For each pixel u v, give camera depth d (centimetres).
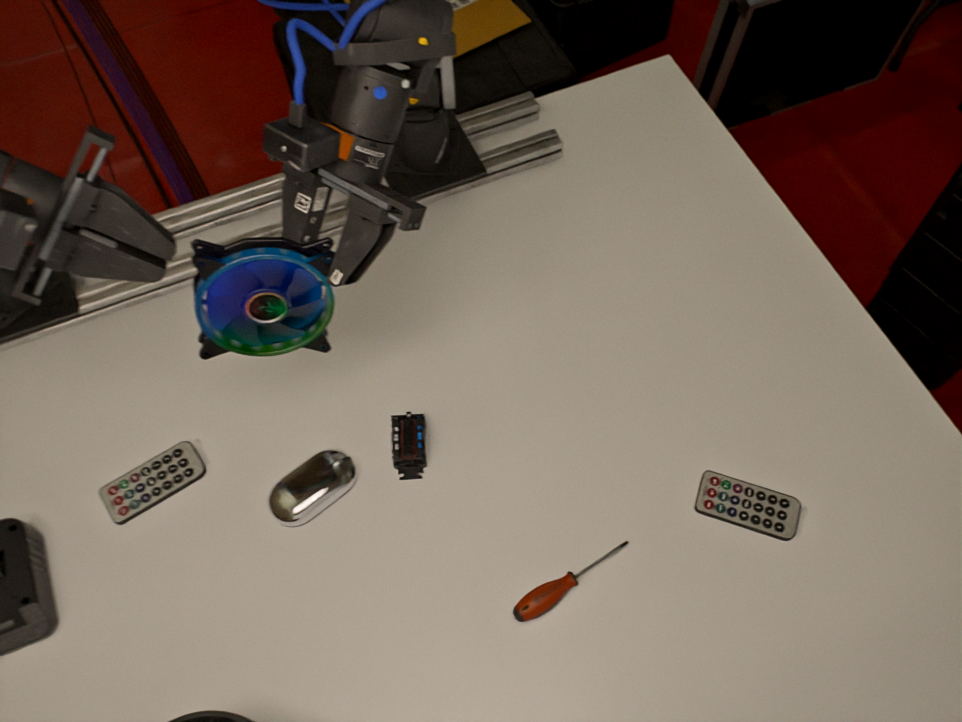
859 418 101.8
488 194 118.0
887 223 221.0
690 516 96.1
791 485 97.8
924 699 86.9
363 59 66.5
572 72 203.2
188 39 253.4
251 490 97.5
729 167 120.2
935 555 93.9
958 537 94.9
